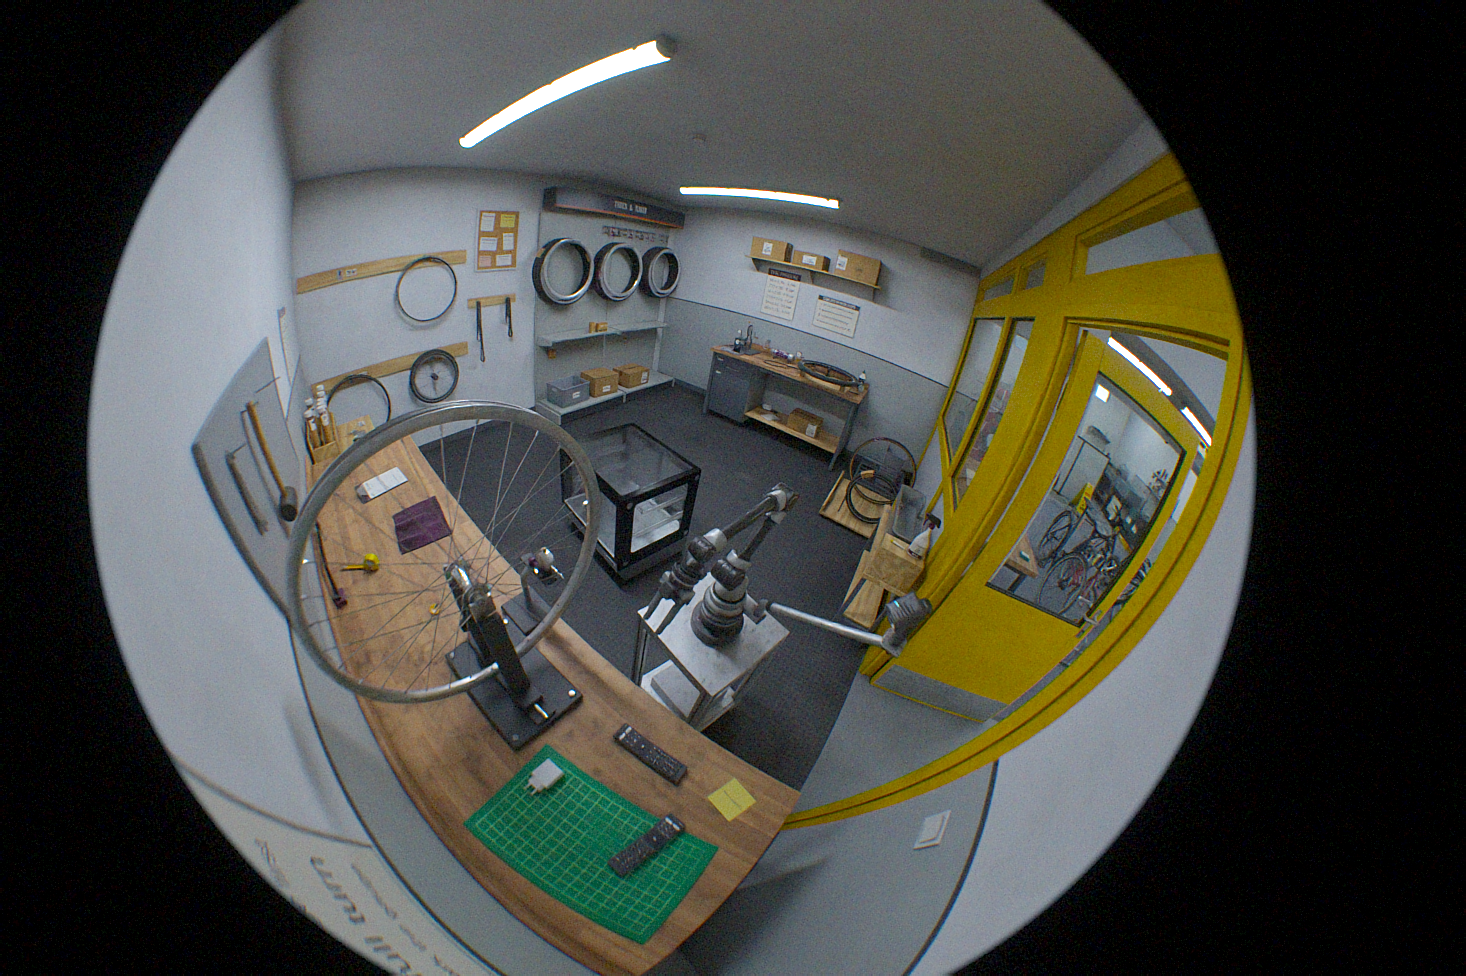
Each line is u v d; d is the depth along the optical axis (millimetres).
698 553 766
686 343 5014
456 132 1257
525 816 446
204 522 175
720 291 4396
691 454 3624
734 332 4495
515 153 1876
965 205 1231
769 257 3587
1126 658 133
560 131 1510
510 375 3504
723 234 4053
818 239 3386
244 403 412
